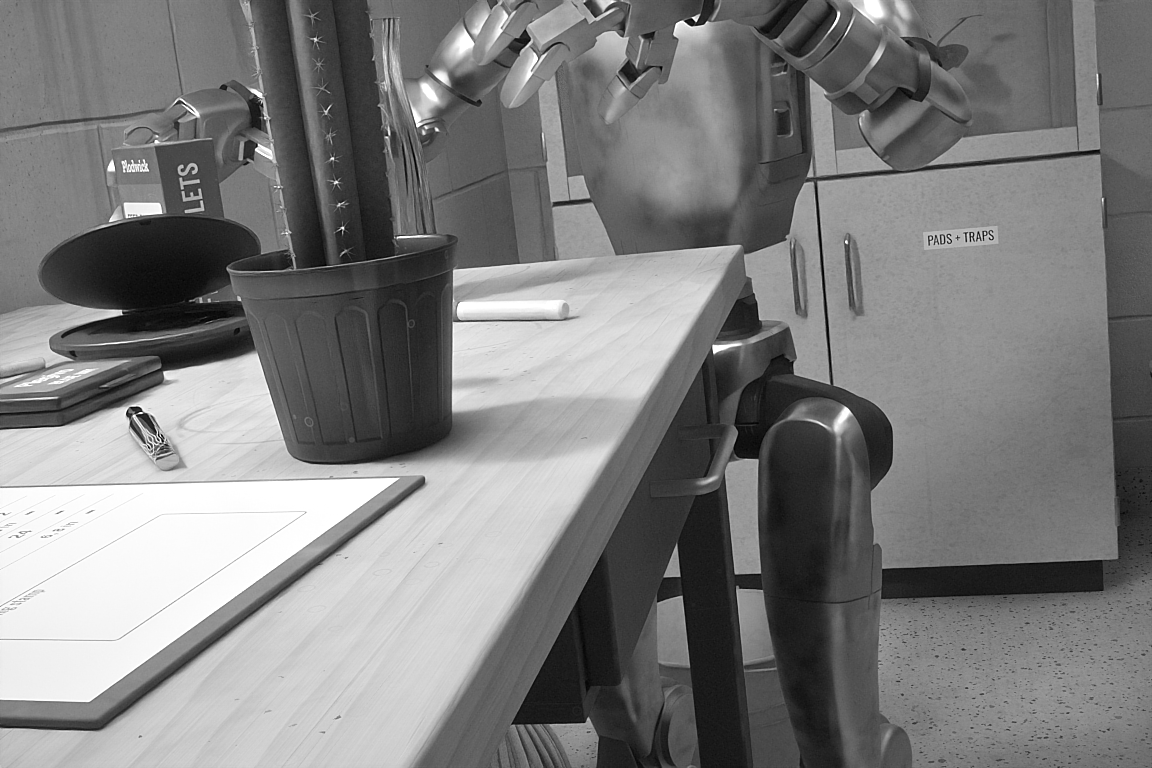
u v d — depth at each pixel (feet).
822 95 8.221
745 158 4.156
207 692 1.378
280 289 2.073
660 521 3.039
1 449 2.523
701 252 3.935
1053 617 8.469
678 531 3.258
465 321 3.276
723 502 4.002
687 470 3.450
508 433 2.224
